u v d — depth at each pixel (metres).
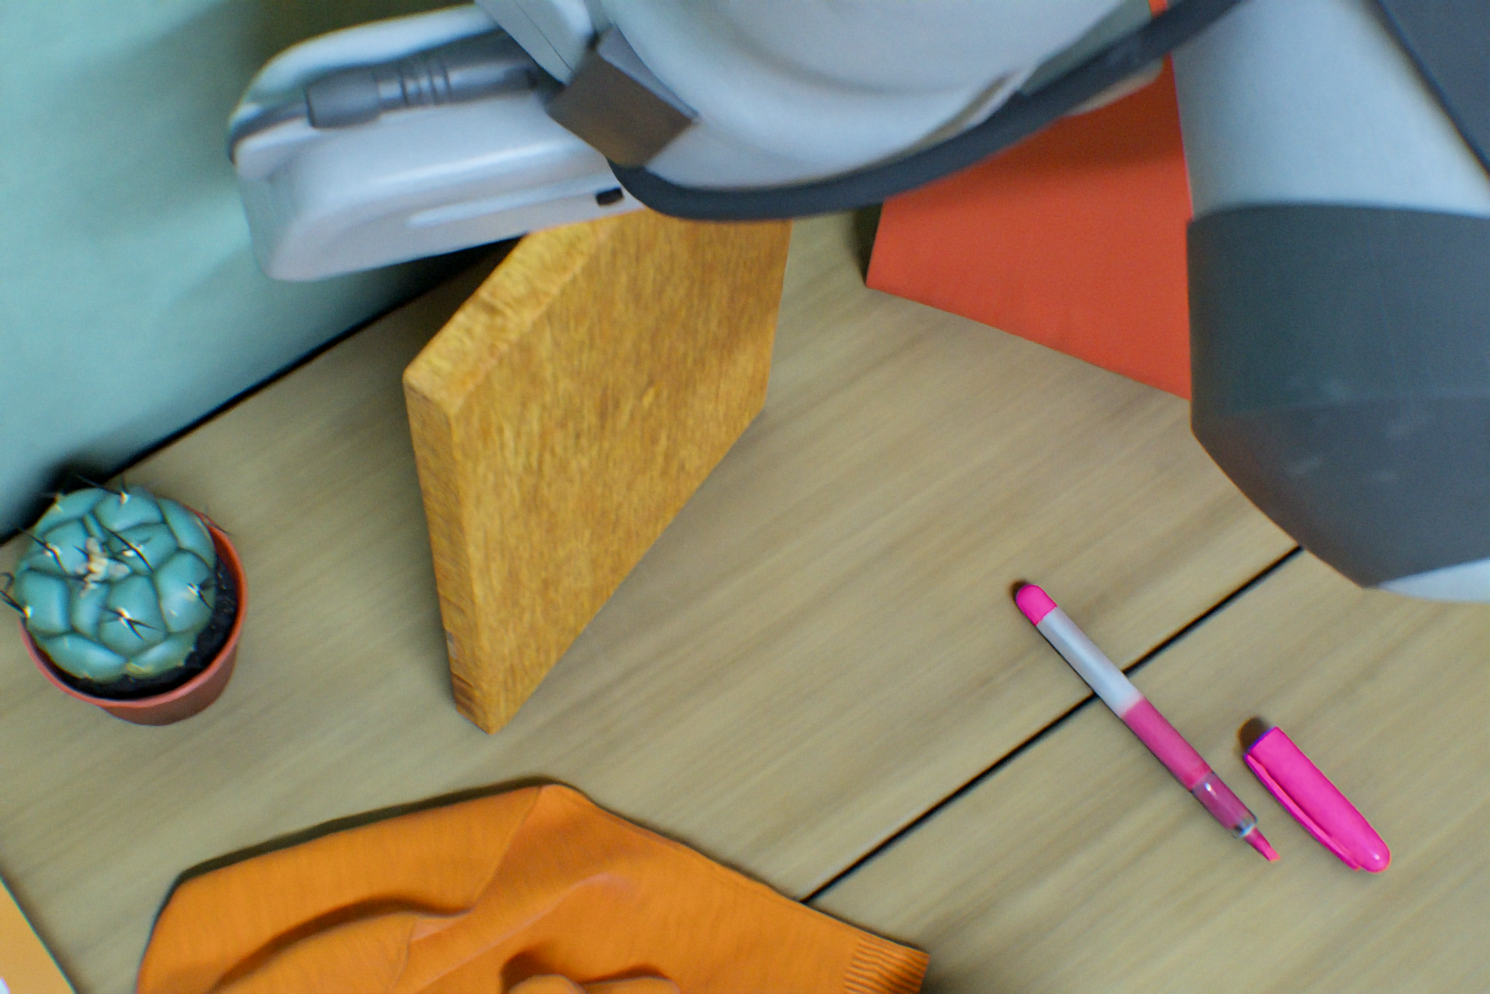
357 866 0.726
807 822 0.753
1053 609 0.777
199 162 0.689
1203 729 0.774
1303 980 0.742
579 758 0.757
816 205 0.402
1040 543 0.797
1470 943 0.750
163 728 0.753
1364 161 0.328
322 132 0.448
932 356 0.824
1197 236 0.360
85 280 0.701
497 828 0.730
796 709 0.768
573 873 0.721
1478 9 0.318
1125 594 0.791
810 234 0.841
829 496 0.800
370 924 0.705
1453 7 0.319
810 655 0.776
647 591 0.782
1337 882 0.756
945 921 0.743
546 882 0.720
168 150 0.674
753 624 0.779
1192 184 0.367
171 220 0.705
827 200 0.400
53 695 0.755
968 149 0.380
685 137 0.407
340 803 0.747
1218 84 0.351
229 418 0.799
